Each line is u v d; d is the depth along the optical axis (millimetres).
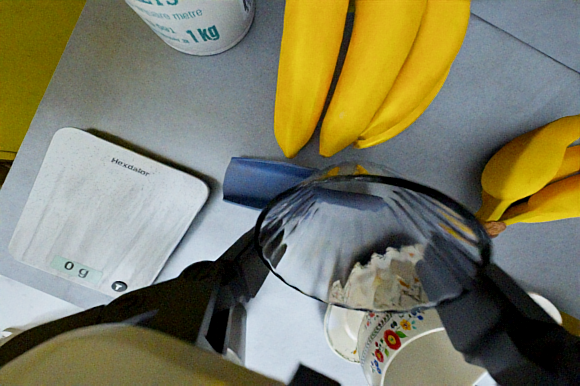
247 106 185
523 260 207
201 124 190
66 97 190
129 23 174
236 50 175
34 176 210
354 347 228
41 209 199
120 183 189
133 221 198
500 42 164
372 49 98
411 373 184
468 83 172
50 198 196
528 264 208
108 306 52
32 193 196
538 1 137
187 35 150
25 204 199
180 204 191
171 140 195
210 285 53
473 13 160
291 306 233
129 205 194
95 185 191
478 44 165
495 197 164
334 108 119
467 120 179
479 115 178
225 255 62
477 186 192
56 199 196
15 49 216
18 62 224
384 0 91
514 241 203
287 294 229
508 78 170
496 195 160
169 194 190
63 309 385
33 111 265
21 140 275
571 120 153
